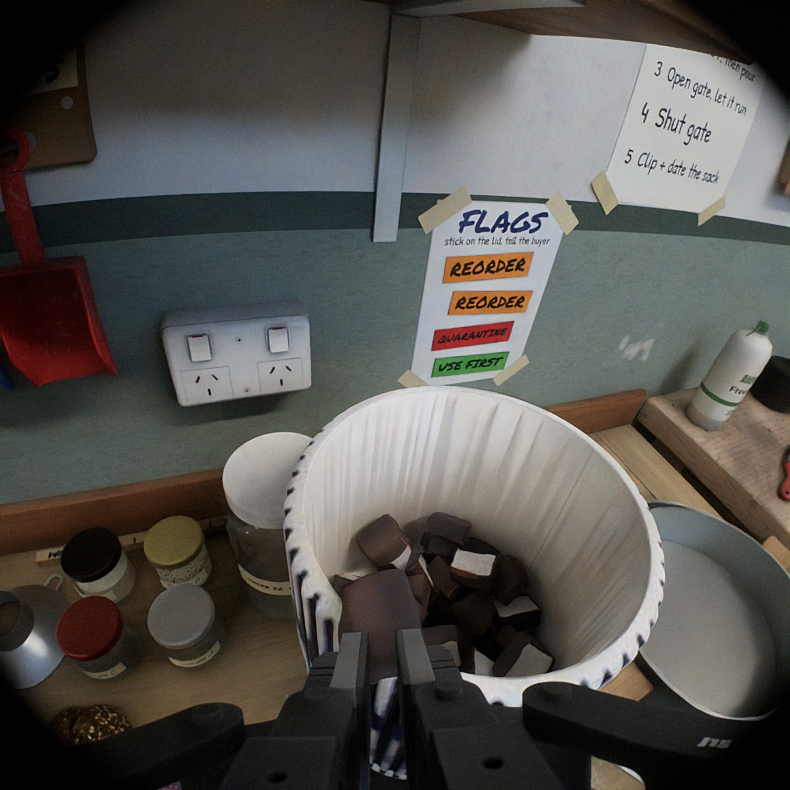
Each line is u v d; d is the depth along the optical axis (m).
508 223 0.396
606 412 0.649
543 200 0.394
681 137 0.398
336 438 0.227
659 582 0.167
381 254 0.372
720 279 0.577
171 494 0.435
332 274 0.368
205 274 0.328
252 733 0.068
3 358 0.303
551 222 0.412
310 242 0.343
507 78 0.312
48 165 0.230
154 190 0.278
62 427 0.361
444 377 0.497
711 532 0.477
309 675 0.093
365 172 0.324
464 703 0.068
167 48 0.228
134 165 0.263
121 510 0.424
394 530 0.297
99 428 0.377
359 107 0.292
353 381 0.453
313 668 0.097
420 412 0.268
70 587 0.393
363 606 0.135
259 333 0.339
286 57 0.256
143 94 0.239
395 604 0.135
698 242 0.509
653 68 0.340
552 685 0.069
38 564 0.398
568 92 0.334
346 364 0.435
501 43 0.293
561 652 0.248
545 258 0.438
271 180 0.303
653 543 0.182
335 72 0.272
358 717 0.077
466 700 0.069
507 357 0.513
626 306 0.537
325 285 0.372
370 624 0.131
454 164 0.344
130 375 0.357
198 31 0.228
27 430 0.349
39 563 0.397
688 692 0.366
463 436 0.284
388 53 0.270
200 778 0.057
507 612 0.284
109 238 0.285
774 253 0.589
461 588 0.294
